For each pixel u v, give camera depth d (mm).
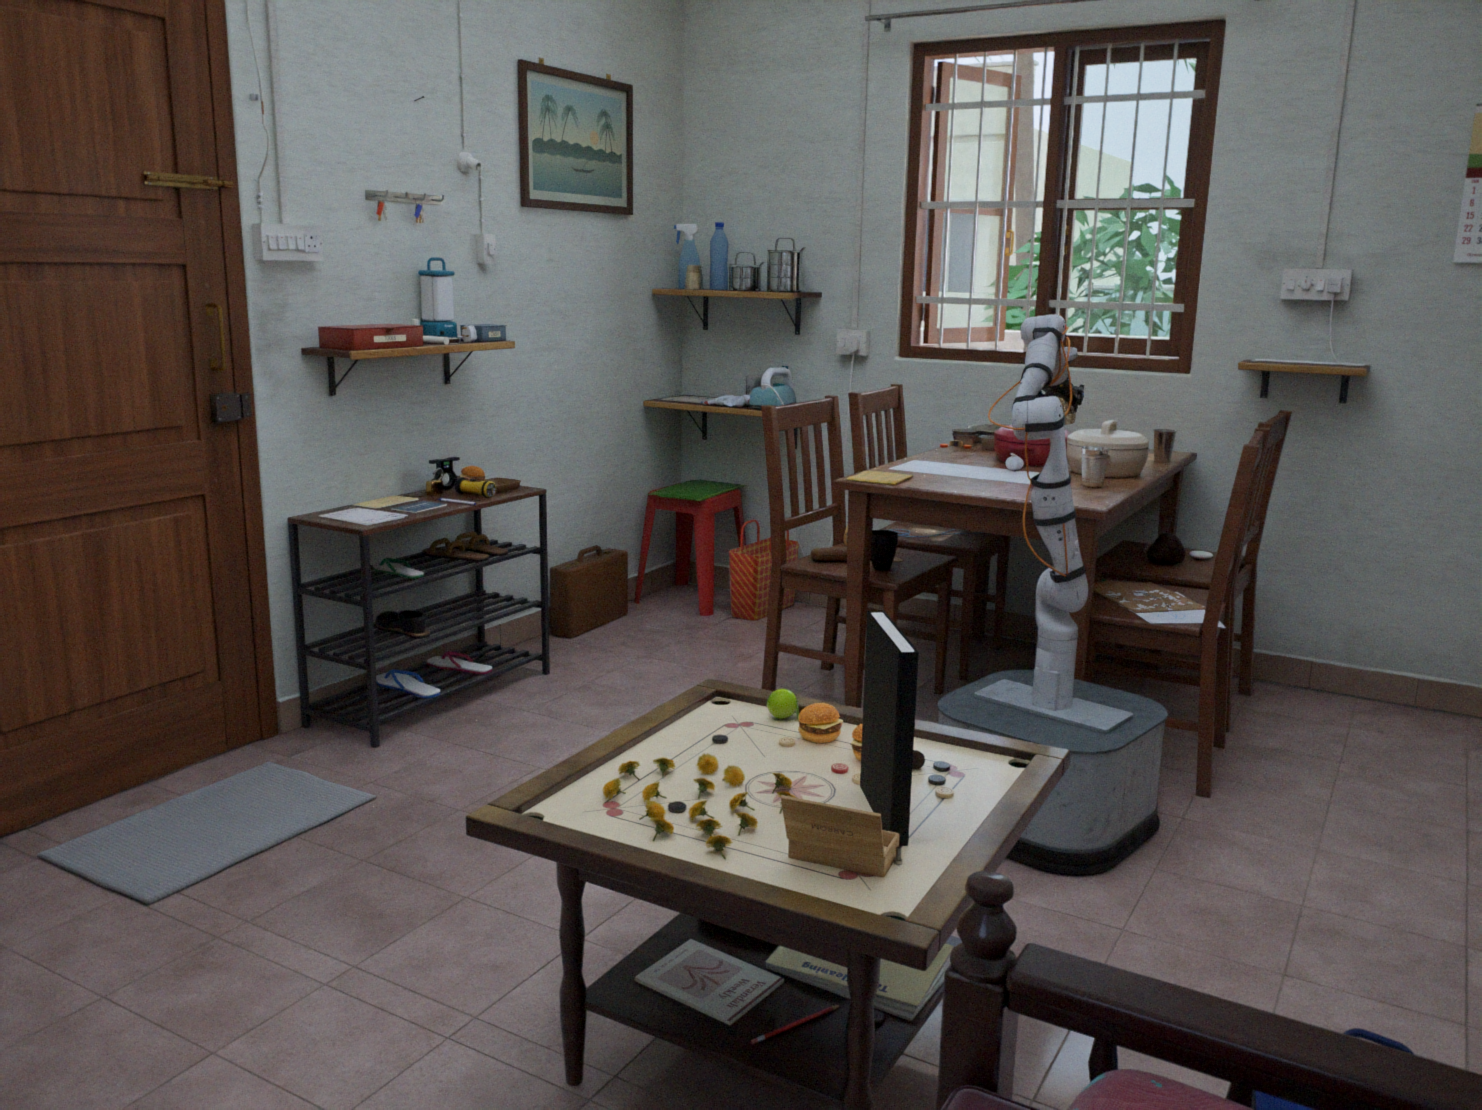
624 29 4385
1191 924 2534
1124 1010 1209
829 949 1693
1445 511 3707
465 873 2687
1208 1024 1183
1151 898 2636
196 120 2987
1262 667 4058
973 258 4349
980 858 1737
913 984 2001
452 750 3360
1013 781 2040
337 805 2985
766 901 1609
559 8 4070
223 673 3264
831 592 3583
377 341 3337
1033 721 2830
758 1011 1950
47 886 2598
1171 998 1224
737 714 2321
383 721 3398
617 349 4600
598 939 2435
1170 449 3763
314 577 3485
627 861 1709
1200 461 4040
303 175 3274
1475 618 3721
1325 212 3709
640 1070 2042
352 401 3522
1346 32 3593
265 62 3129
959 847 1803
